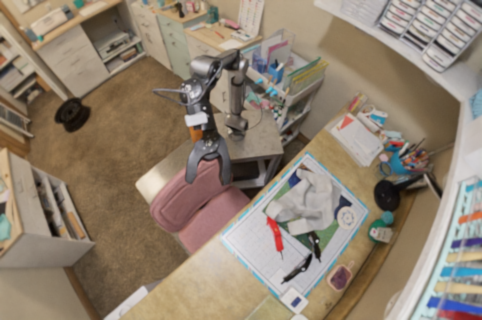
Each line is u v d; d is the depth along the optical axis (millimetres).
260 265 749
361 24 511
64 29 1349
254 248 777
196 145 423
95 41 2081
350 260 754
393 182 908
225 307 681
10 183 830
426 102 738
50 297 905
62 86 2067
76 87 1898
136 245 1421
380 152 983
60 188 1511
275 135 1061
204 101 449
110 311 1183
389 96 892
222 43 1224
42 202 1234
